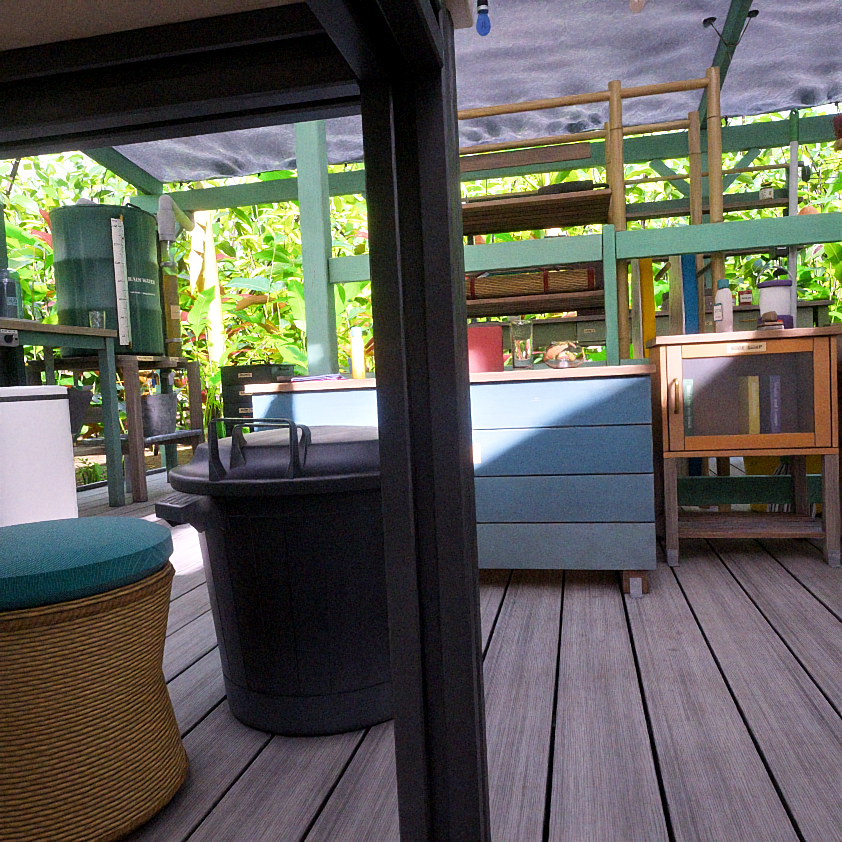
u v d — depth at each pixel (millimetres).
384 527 371
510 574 1993
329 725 1110
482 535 1814
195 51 375
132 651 893
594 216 2732
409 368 372
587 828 858
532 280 2484
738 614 1569
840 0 3268
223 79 372
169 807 944
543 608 1674
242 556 1089
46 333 3097
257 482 1022
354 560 1083
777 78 3964
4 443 2430
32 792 818
